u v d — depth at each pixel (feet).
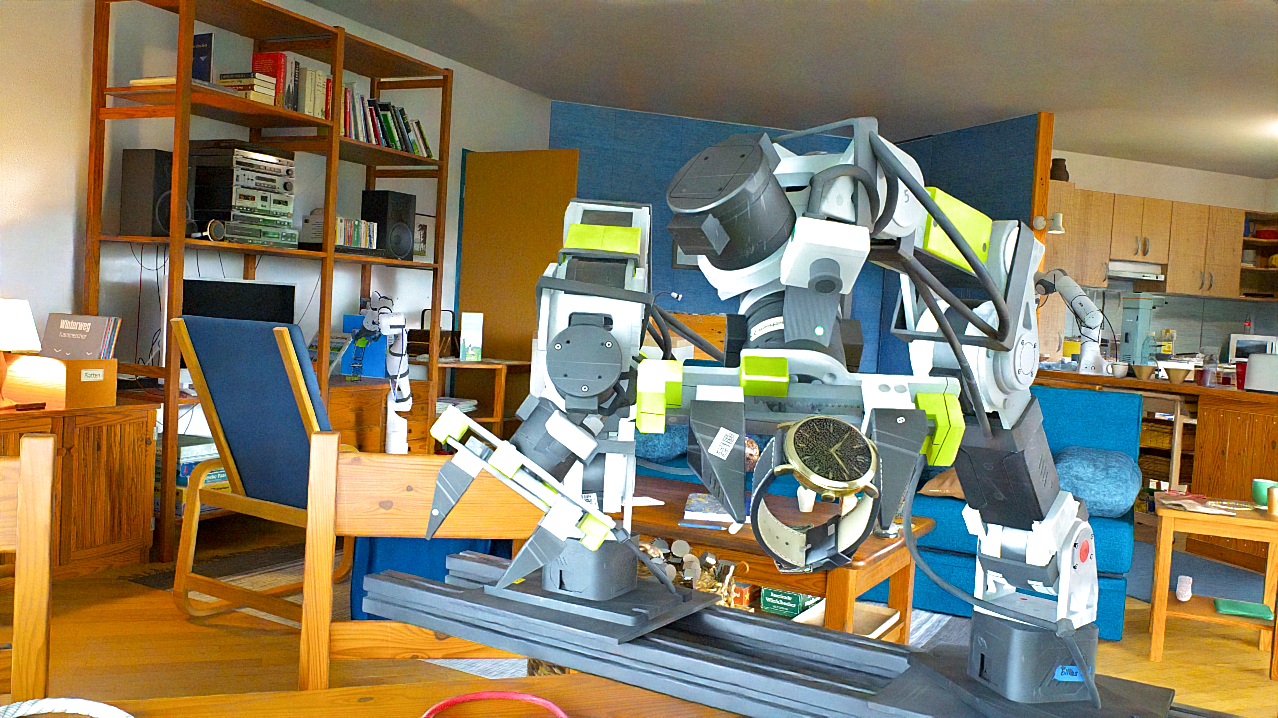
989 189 24.781
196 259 16.161
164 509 13.543
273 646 10.695
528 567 2.784
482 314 20.028
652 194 26.370
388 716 2.912
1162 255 28.078
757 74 21.391
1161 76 19.444
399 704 3.002
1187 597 12.379
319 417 10.298
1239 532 11.533
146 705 2.878
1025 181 23.640
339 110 15.897
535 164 21.260
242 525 15.983
